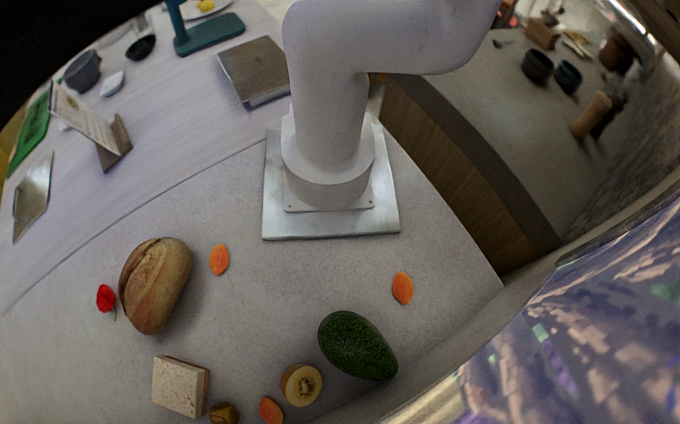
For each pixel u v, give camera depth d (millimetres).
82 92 529
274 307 355
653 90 548
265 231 390
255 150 459
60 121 491
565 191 469
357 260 390
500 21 878
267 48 549
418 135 701
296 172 346
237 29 608
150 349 306
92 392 245
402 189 443
